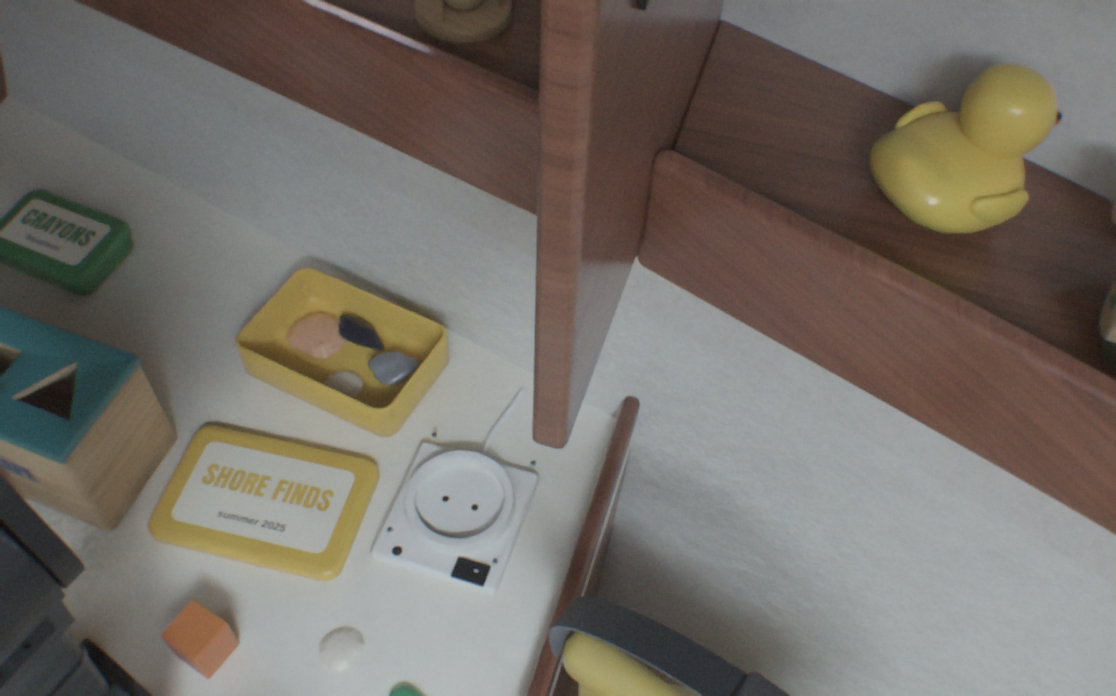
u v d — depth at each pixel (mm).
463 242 848
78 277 892
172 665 720
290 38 546
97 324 899
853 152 536
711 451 816
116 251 922
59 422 705
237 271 941
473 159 533
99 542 775
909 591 764
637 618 536
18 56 1039
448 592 760
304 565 758
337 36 523
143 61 938
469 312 887
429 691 716
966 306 416
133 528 783
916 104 559
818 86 568
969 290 481
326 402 832
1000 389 423
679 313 768
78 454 706
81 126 1040
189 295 922
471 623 746
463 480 804
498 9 584
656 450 849
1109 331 414
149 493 801
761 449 785
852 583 791
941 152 481
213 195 985
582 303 370
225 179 965
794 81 570
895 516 741
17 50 1035
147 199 993
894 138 489
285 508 785
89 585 753
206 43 592
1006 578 710
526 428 849
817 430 746
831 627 821
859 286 434
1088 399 397
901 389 460
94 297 917
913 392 456
